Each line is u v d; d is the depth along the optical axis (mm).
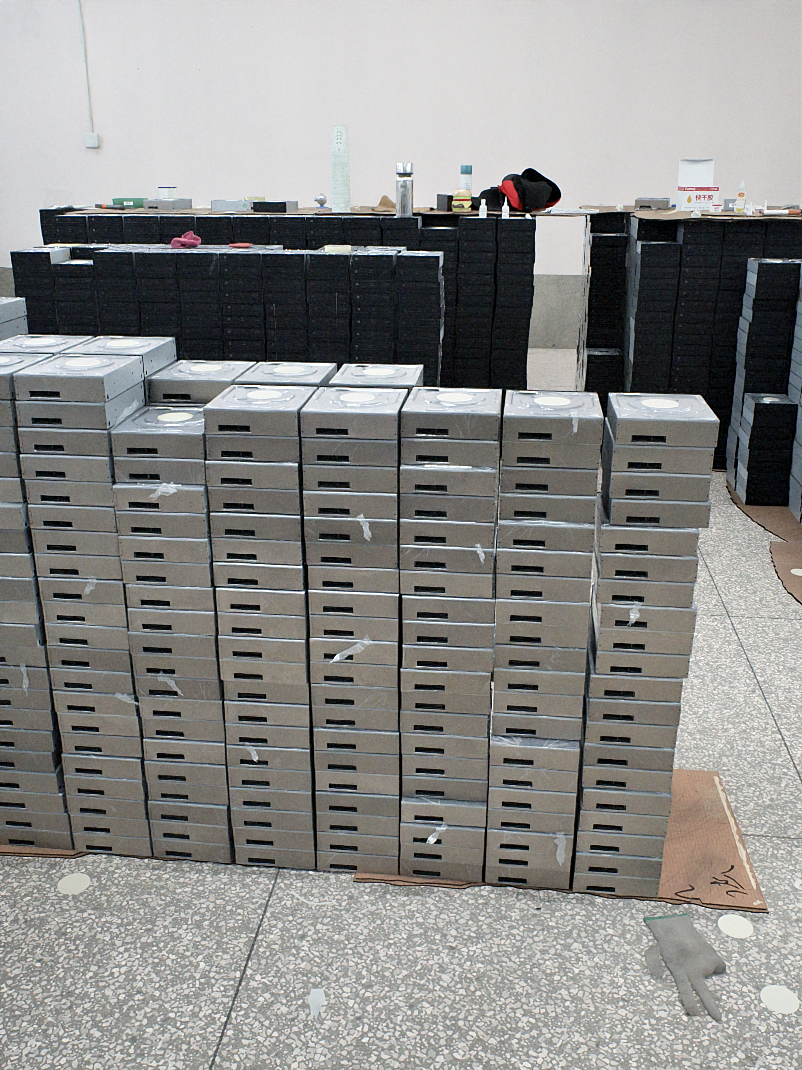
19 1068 1431
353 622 1634
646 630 1587
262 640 1652
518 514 1559
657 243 3888
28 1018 1514
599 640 1602
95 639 1703
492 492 1524
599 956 1631
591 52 6144
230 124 6531
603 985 1574
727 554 3275
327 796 1756
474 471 1517
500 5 6114
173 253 3508
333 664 1666
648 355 4012
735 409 3893
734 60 6069
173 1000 1546
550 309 6693
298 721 1710
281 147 6543
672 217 3819
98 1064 1437
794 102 6108
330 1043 1471
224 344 3598
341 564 1602
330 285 3482
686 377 4022
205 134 6570
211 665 1685
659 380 4038
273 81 6411
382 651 1645
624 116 6244
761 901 1740
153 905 1742
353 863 1805
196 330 3593
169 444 1565
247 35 6336
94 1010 1528
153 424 1613
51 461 1595
